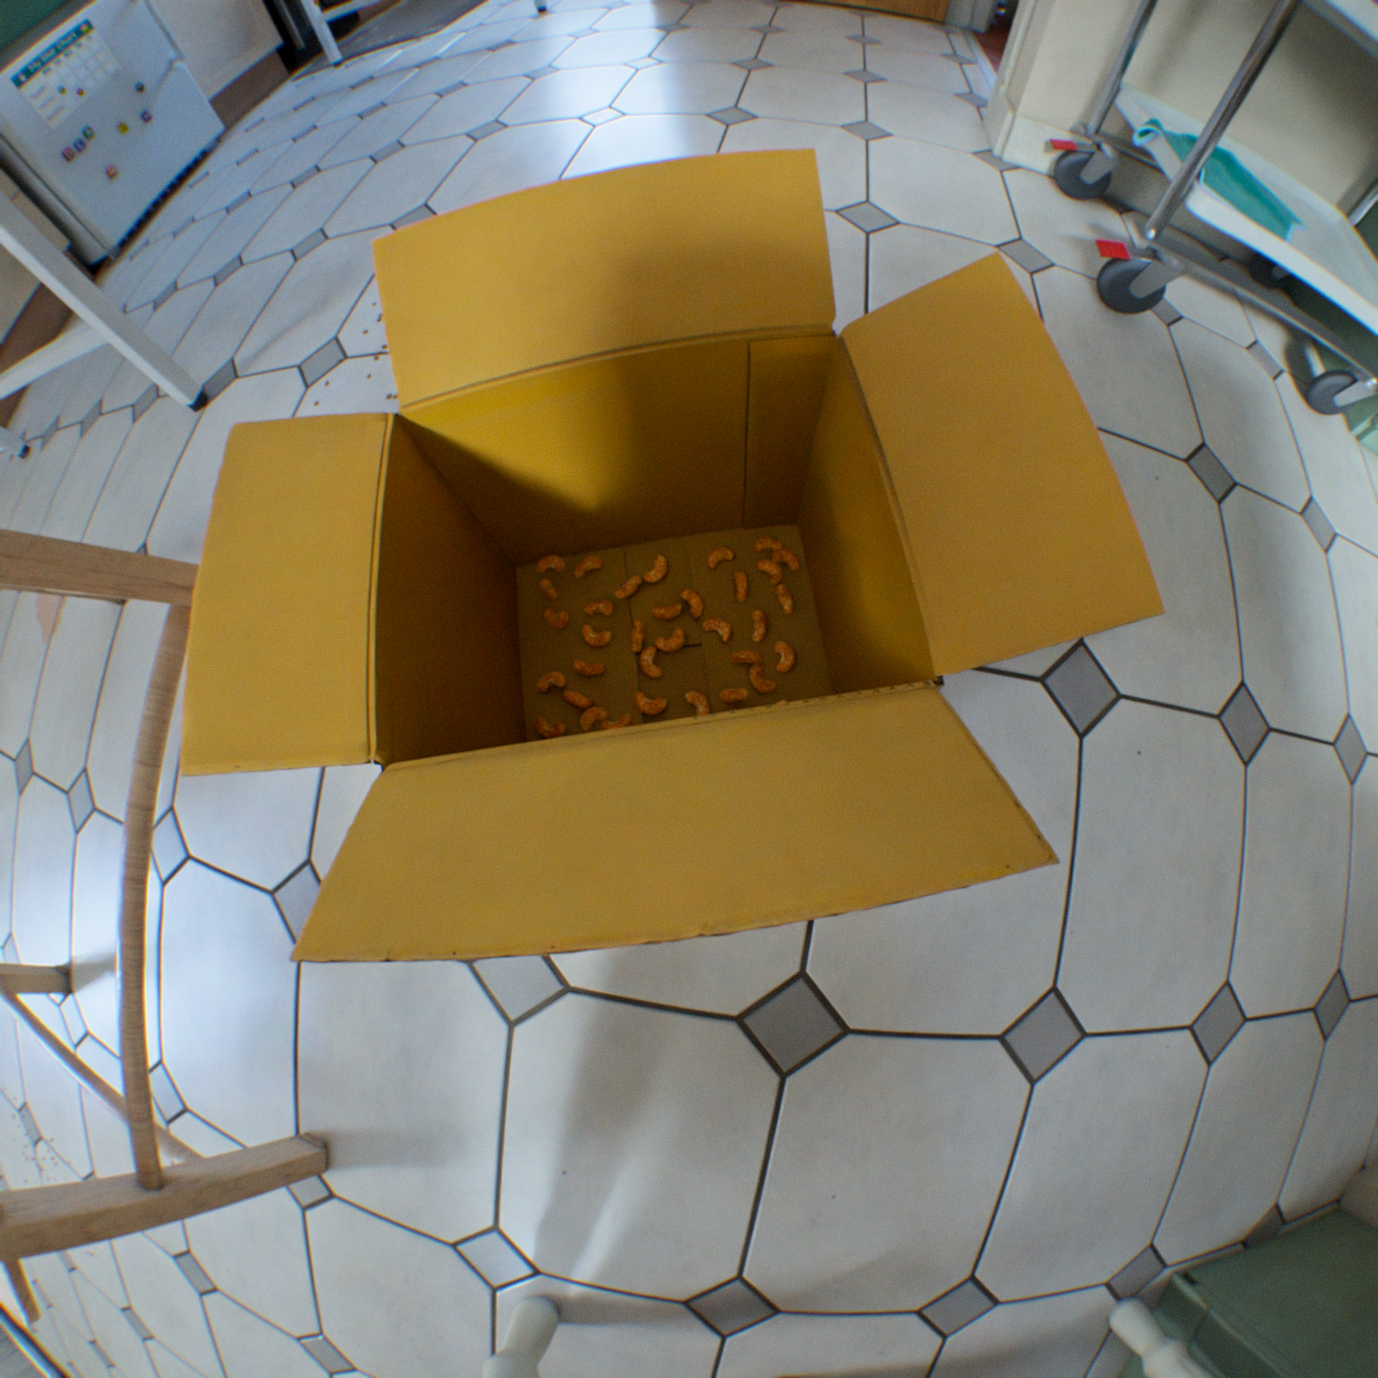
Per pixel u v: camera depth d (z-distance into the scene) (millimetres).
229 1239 359
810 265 251
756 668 454
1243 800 439
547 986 428
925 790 183
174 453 554
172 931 434
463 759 235
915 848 163
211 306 621
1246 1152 362
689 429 347
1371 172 285
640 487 405
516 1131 403
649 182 222
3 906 433
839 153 625
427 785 217
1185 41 295
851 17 802
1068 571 206
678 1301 367
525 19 854
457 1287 365
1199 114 397
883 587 290
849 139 636
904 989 422
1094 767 451
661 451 366
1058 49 405
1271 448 520
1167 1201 362
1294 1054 380
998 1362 330
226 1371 297
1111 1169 376
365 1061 414
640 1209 388
